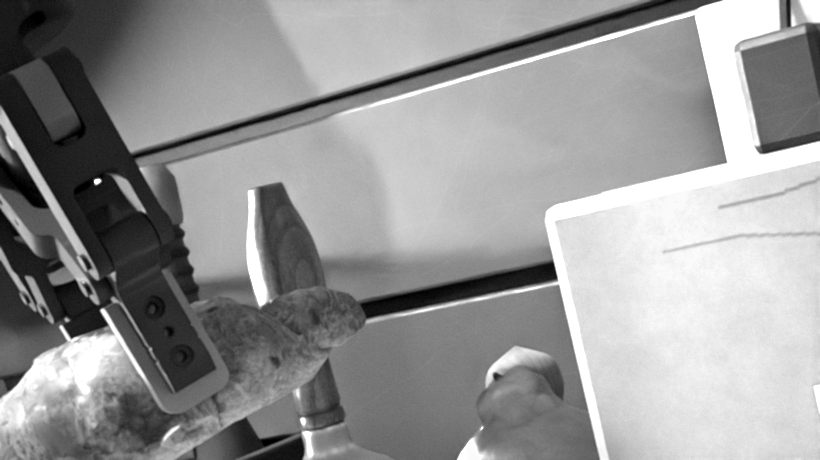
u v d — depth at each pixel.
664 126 0.640
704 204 0.304
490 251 0.689
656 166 0.645
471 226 0.691
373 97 0.717
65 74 0.400
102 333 0.452
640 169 0.649
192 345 0.431
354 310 0.480
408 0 0.685
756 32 0.584
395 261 0.714
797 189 0.298
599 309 0.316
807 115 0.550
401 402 0.727
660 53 0.635
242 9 0.727
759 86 0.557
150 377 0.432
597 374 0.318
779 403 0.306
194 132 0.753
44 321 0.823
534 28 0.659
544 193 0.672
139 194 0.409
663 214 0.308
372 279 0.721
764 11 0.581
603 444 0.320
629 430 0.318
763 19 0.582
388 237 0.713
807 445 0.305
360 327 0.481
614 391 0.317
